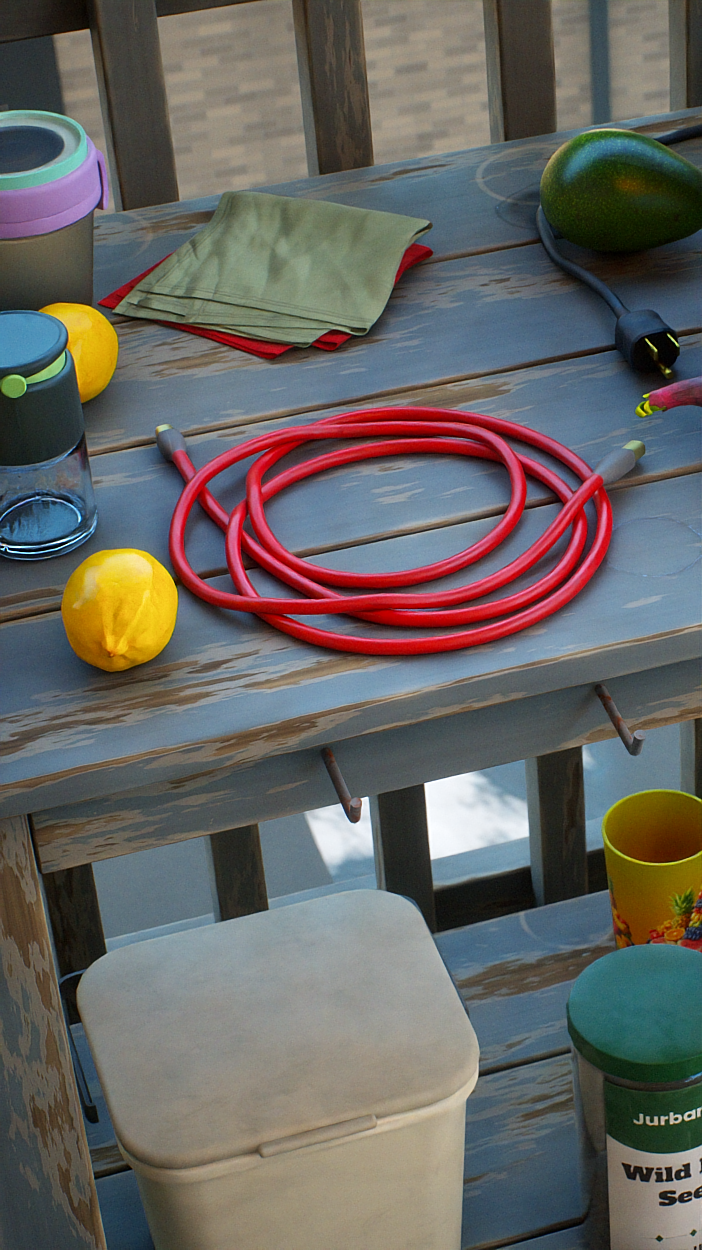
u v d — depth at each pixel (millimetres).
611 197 1677
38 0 1772
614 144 1684
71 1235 1551
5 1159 1506
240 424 1585
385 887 2212
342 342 1640
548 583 1446
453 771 1476
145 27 1764
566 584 1443
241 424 1585
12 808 1349
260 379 1617
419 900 2226
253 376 1620
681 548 1479
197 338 1654
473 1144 1972
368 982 1808
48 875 2094
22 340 1437
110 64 1770
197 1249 1760
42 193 1596
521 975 2103
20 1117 1493
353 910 1861
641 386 1602
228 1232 1755
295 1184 1749
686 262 1710
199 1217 1740
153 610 1381
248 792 1440
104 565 1388
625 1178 1825
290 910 1862
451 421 1572
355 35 1813
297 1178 1747
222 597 1437
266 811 1450
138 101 1789
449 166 1813
